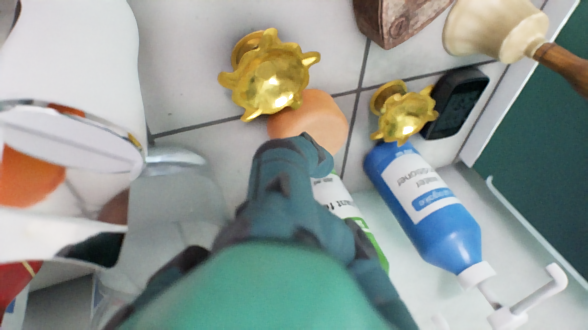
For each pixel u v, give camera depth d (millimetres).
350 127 363
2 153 85
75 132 101
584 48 310
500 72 387
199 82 260
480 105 423
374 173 397
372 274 97
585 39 307
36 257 79
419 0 231
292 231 69
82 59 117
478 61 359
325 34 268
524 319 283
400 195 362
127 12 175
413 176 362
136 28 178
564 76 251
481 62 362
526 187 403
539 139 373
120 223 97
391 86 335
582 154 334
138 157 117
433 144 451
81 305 381
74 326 366
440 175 517
